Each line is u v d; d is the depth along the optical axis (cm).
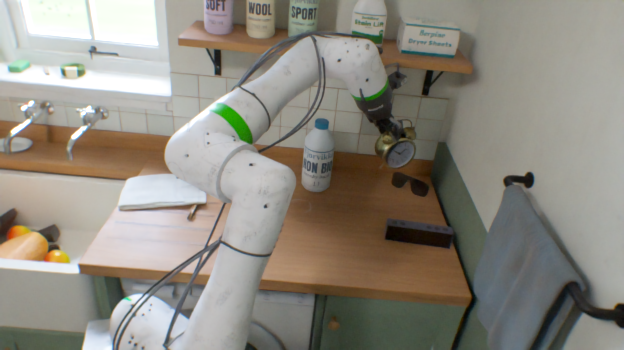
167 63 177.9
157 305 99.2
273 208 83.1
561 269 78.0
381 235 146.4
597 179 81.9
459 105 162.2
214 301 85.7
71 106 169.9
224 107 95.6
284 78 106.2
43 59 178.1
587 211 84.0
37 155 168.0
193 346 86.3
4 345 143.0
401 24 143.0
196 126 91.7
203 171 86.4
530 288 87.5
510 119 119.8
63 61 178.3
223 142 87.7
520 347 88.2
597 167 82.3
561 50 98.0
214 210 149.6
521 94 114.8
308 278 127.1
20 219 172.7
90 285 131.6
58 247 166.0
